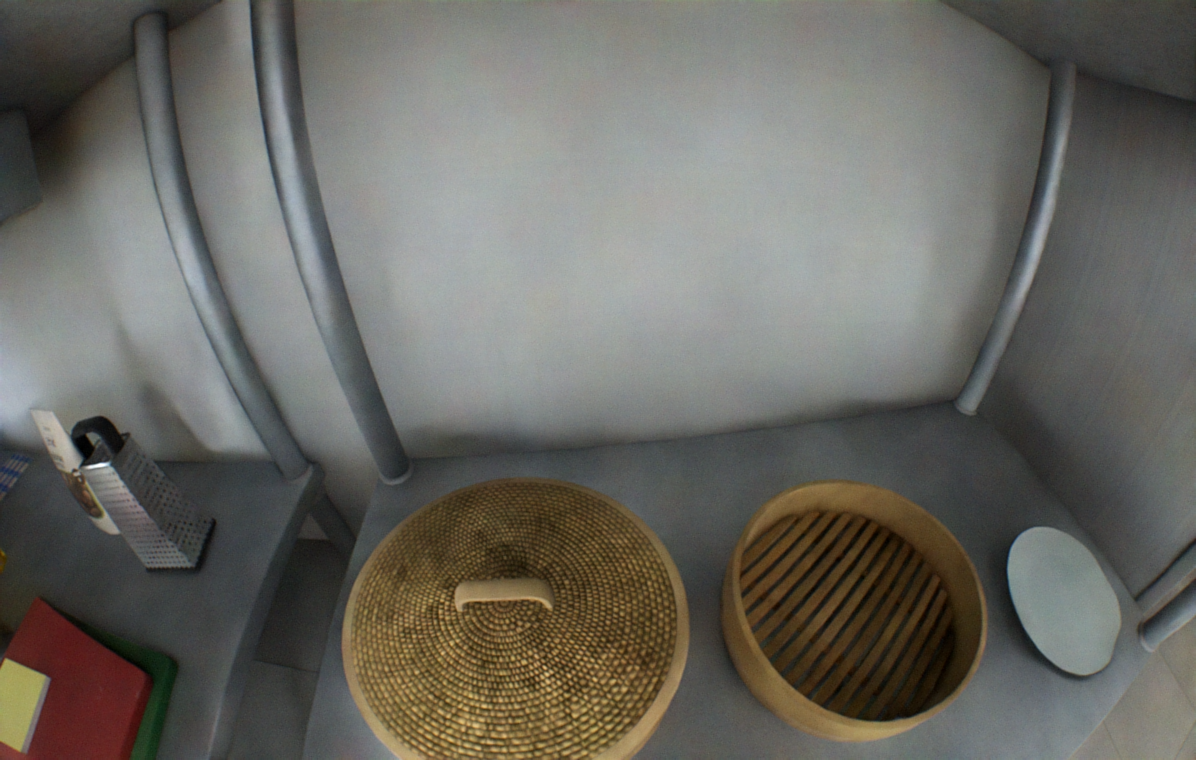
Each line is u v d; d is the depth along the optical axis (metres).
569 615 0.250
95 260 0.315
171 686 0.209
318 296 0.338
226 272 0.380
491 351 0.488
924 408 0.573
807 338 0.526
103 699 0.142
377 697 0.197
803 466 0.492
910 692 0.234
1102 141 0.264
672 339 0.505
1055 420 0.439
